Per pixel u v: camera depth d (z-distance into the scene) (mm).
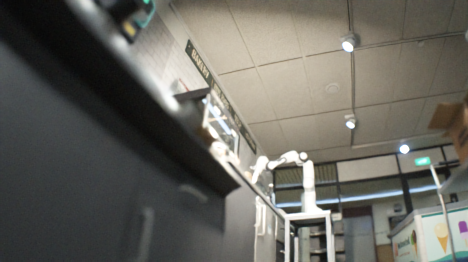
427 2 2080
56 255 442
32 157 440
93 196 577
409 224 2125
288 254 2123
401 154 4696
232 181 1240
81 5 549
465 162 931
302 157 2680
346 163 5096
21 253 371
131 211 694
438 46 2504
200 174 1089
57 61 525
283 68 3141
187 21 2642
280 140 4634
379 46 2630
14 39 418
